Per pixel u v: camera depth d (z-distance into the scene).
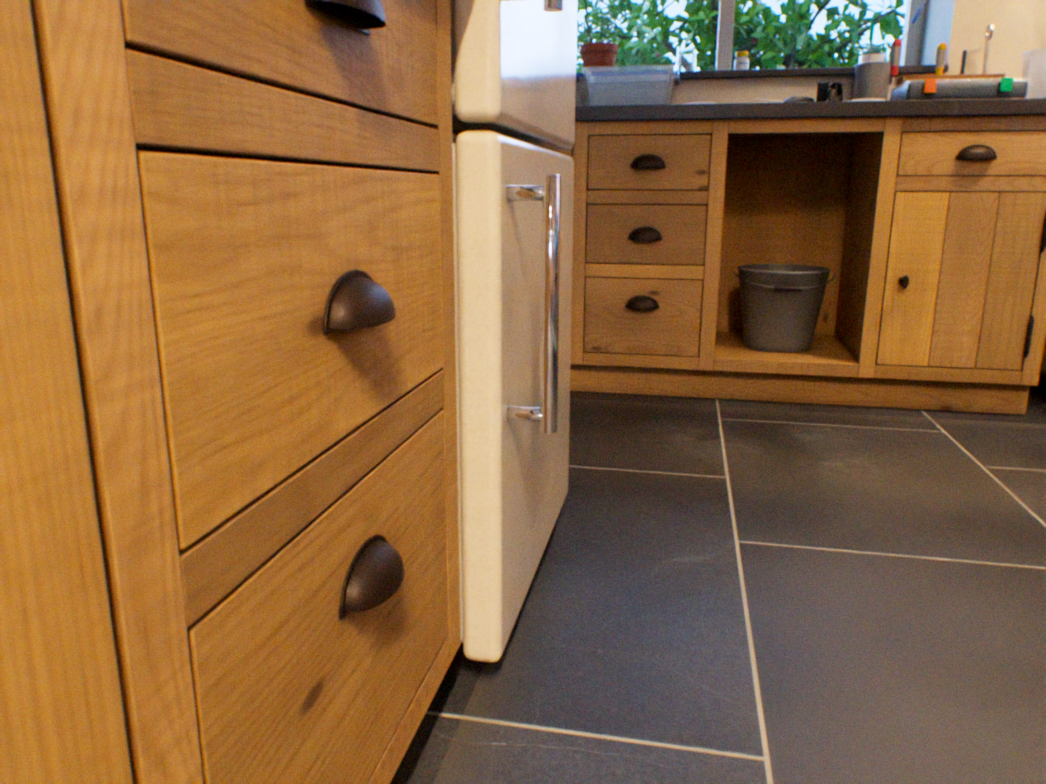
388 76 0.634
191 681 0.412
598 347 2.487
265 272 0.463
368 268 0.614
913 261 2.247
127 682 0.365
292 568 0.516
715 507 1.630
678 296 2.401
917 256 2.242
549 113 1.133
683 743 0.929
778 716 0.978
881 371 2.333
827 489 1.732
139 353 0.359
